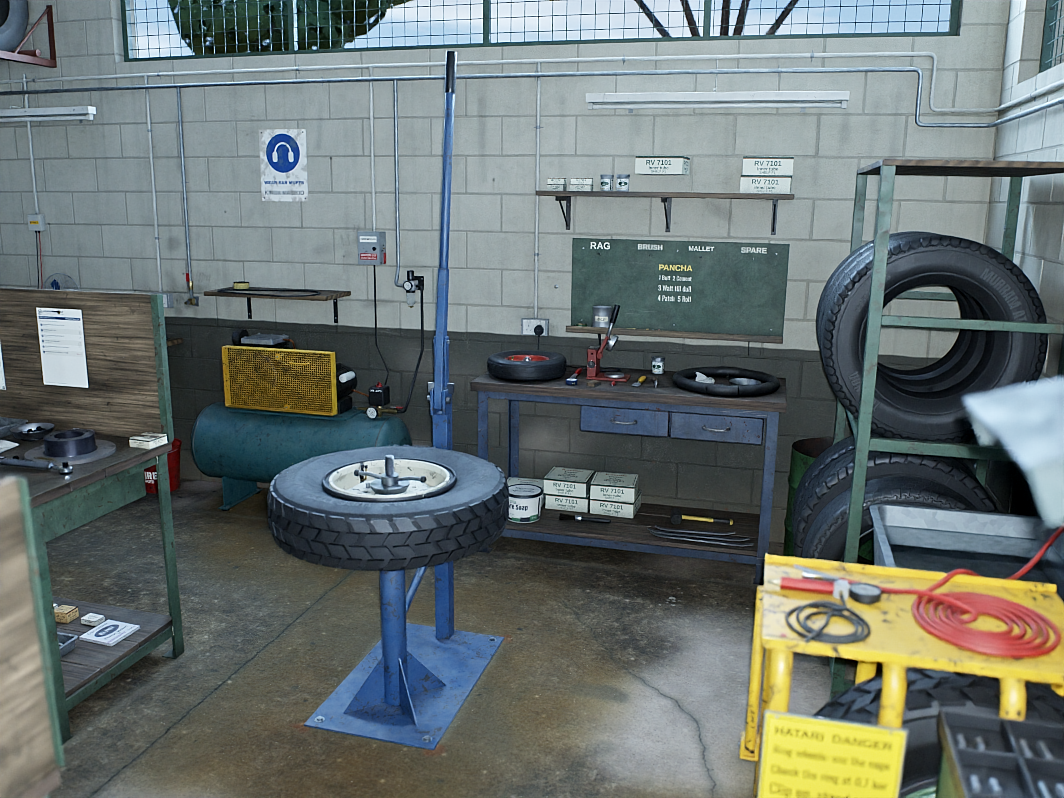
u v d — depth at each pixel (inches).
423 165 188.67
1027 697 69.77
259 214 201.19
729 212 174.51
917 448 113.52
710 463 186.10
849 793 66.67
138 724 118.45
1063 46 143.40
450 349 195.97
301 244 200.00
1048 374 120.71
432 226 191.15
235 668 133.37
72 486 111.28
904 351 171.30
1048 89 125.99
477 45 183.37
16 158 215.43
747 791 106.88
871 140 164.88
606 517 181.83
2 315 132.61
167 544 132.08
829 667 135.95
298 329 204.78
